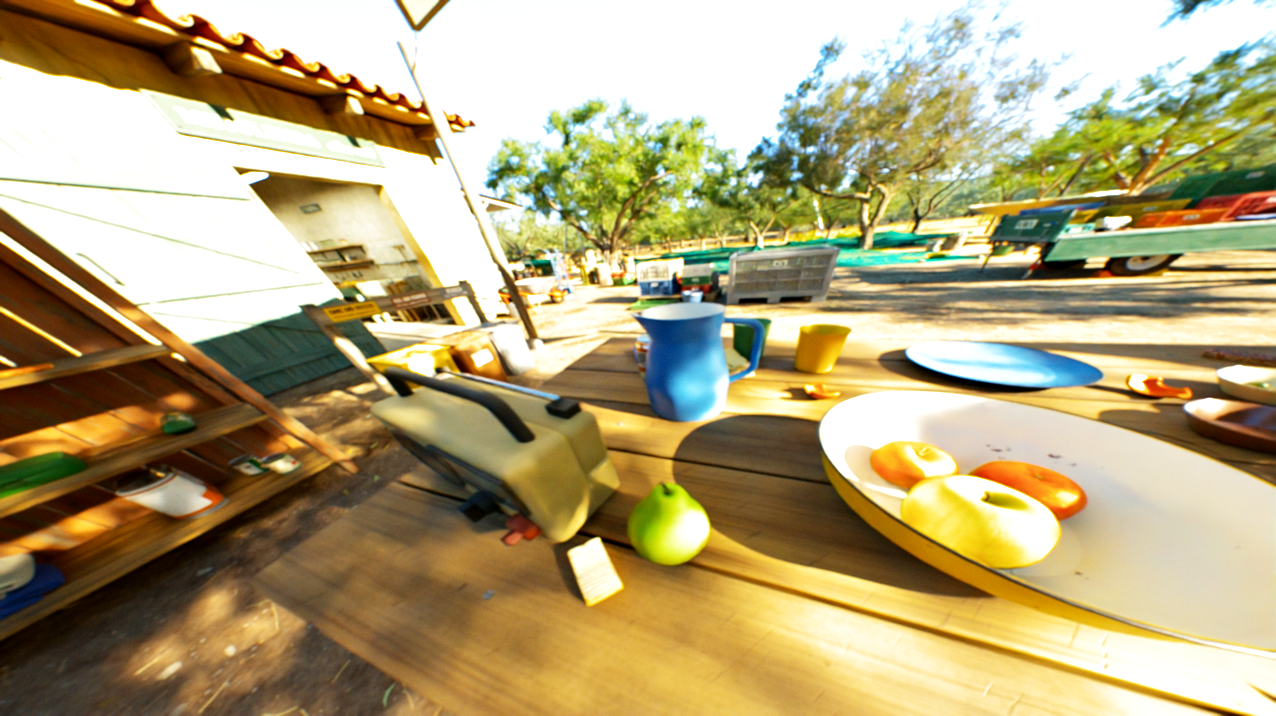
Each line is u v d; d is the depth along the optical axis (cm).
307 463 130.3
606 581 22.2
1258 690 15.3
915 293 362.3
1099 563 20.7
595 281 876.6
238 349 226.7
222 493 116.8
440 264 384.3
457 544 27.8
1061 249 333.7
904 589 21.0
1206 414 32.8
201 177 208.7
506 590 23.5
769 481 31.2
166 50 191.0
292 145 252.1
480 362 197.4
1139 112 752.0
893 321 271.5
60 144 163.1
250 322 231.0
